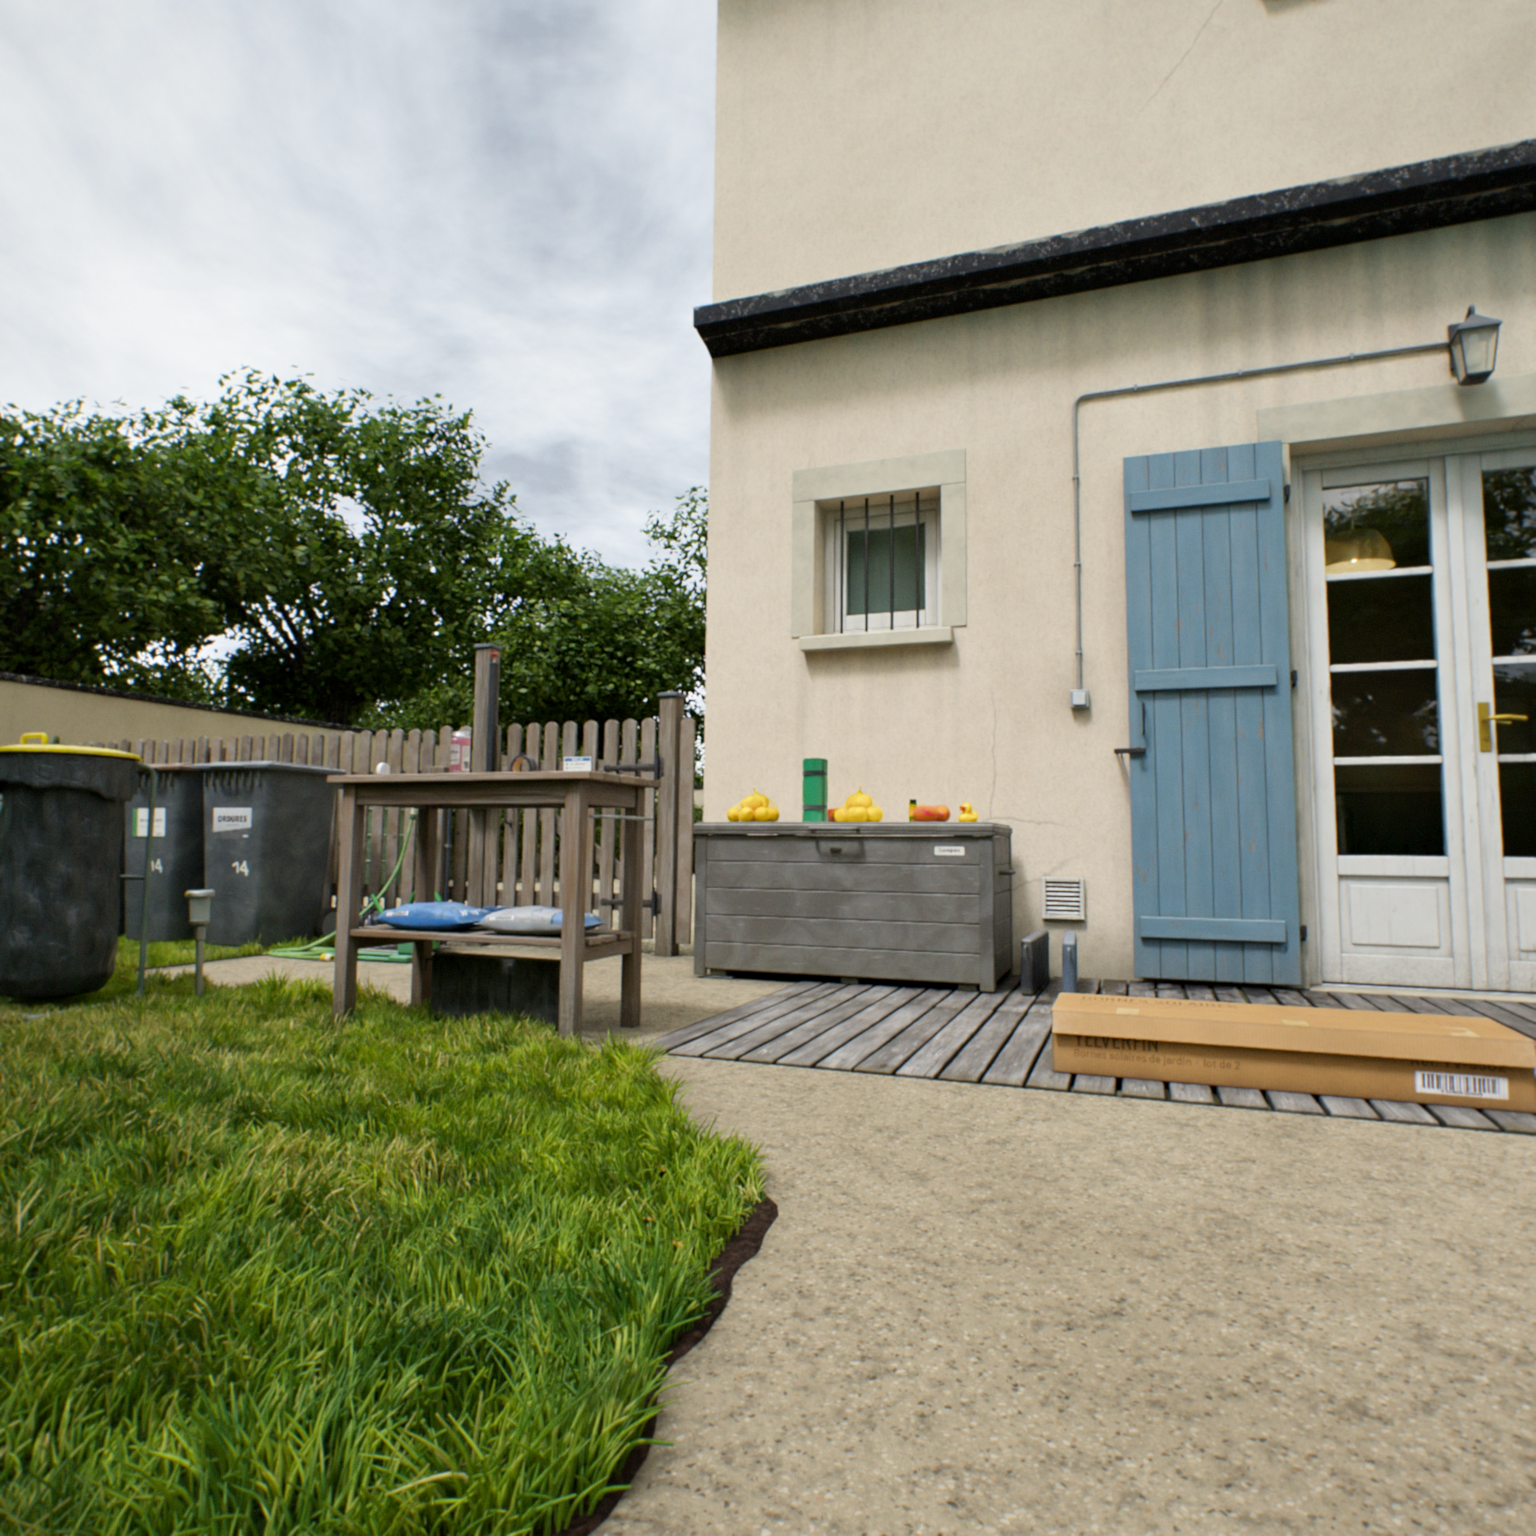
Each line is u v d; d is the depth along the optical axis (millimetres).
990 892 3551
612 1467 792
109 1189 1432
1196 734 3855
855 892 3732
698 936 3938
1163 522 3965
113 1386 901
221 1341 1054
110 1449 771
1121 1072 2248
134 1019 2769
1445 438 3838
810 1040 2675
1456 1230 1381
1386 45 3905
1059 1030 2286
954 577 4325
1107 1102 2059
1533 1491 818
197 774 4975
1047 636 4168
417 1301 1097
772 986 3702
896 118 4621
